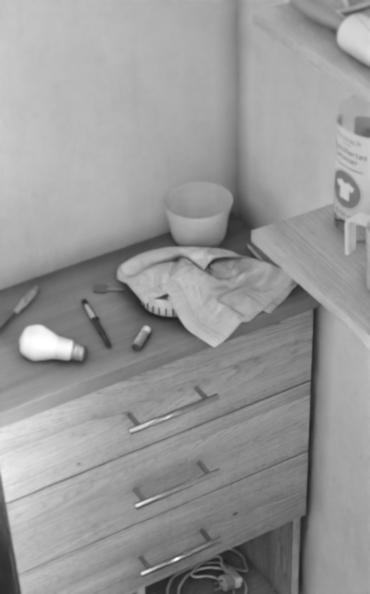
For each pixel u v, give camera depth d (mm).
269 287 2322
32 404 2103
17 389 2119
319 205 2257
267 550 2885
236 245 2424
